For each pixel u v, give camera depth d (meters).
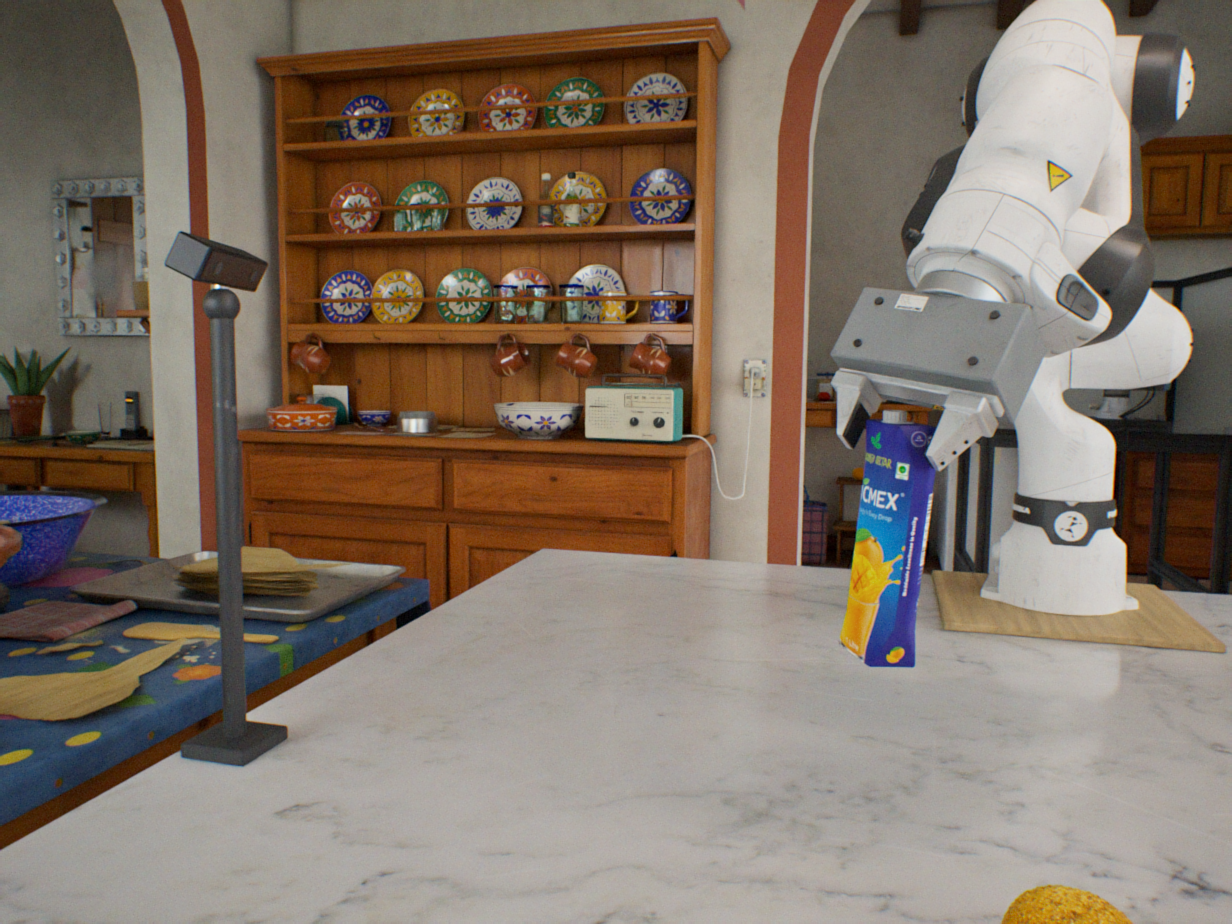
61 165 3.492
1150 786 0.734
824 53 2.731
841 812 0.688
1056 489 1.192
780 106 2.778
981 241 0.614
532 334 2.839
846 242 5.410
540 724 0.847
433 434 2.785
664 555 2.553
